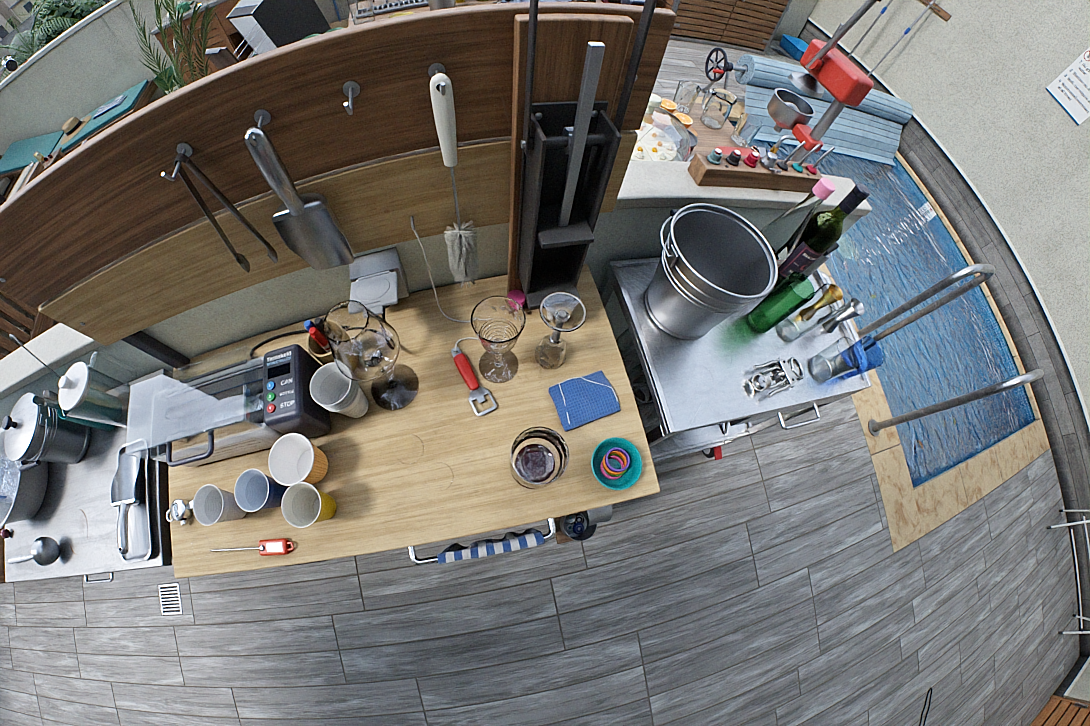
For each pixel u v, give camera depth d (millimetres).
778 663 1231
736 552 1344
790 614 1275
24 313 1253
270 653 1280
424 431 646
